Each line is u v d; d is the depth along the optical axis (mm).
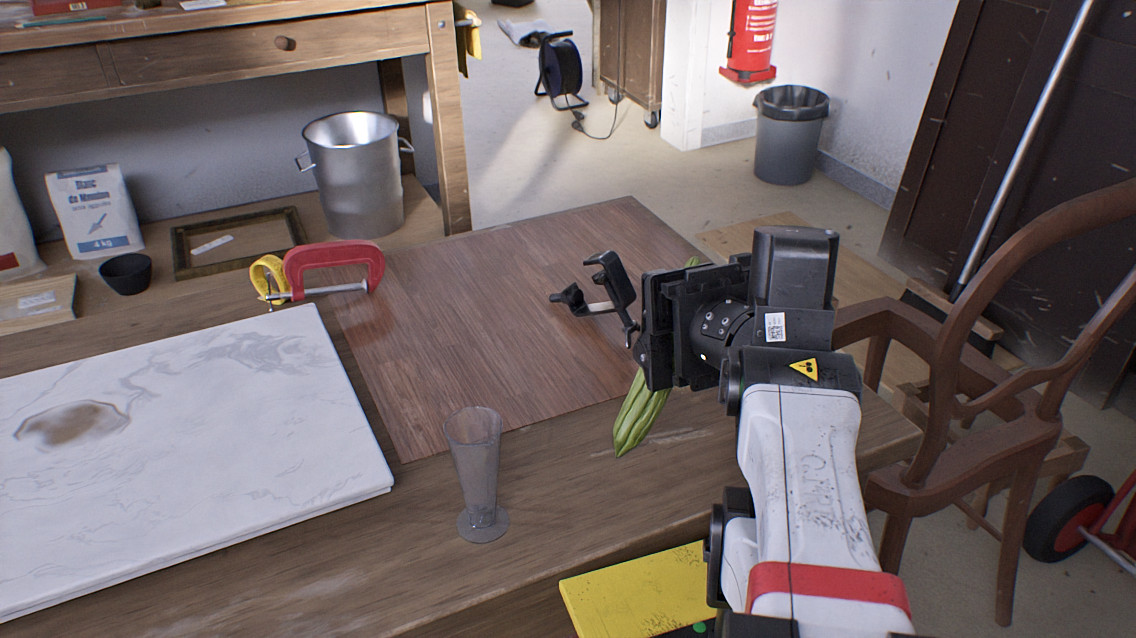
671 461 881
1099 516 1613
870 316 1617
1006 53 2215
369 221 2455
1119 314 1238
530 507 832
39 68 1790
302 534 810
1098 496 1608
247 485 806
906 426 919
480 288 1164
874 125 2937
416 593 751
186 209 2734
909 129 2800
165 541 752
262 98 2658
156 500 793
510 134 3610
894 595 360
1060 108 2060
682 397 967
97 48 1814
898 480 1257
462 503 839
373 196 2417
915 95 2742
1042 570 1689
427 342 1061
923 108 2726
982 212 2279
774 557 385
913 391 1882
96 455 845
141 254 2292
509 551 788
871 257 2703
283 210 2616
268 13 1877
